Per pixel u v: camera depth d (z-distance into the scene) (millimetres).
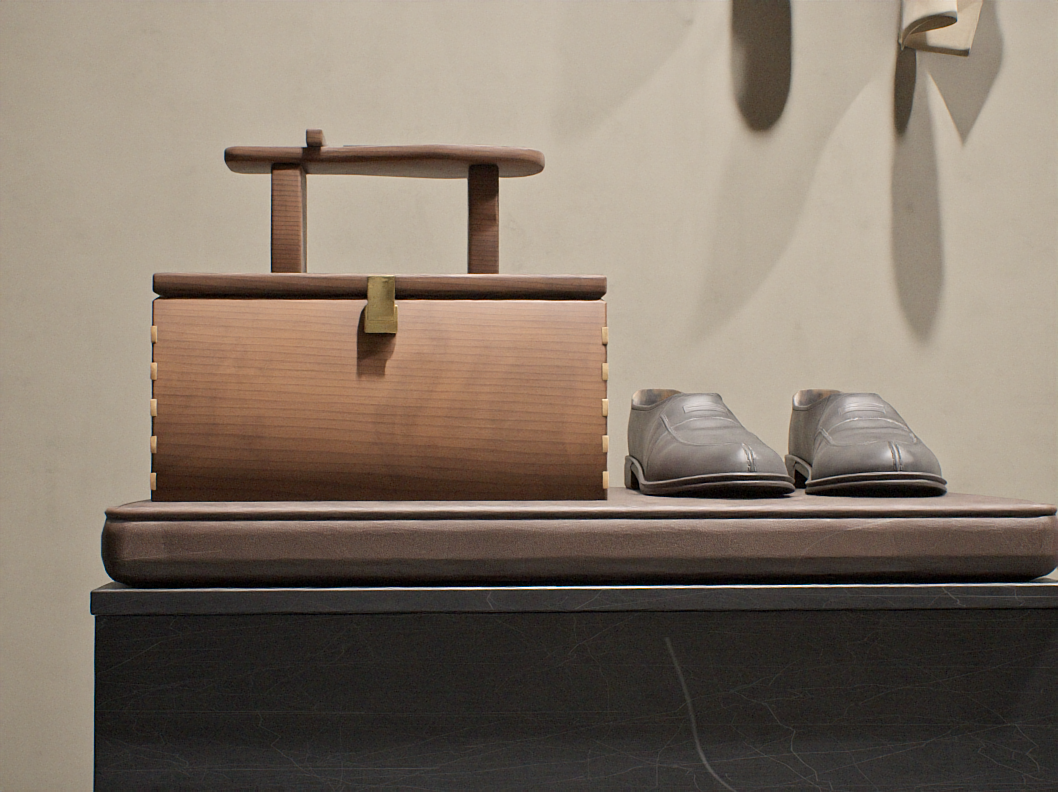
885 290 1453
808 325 1448
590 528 987
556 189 1438
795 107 1453
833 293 1450
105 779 974
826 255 1451
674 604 986
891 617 1006
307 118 1427
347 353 1017
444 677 988
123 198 1416
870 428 1138
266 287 1016
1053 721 1010
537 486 1022
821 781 1000
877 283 1453
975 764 1006
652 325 1440
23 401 1405
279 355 1015
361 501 1015
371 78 1431
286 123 1426
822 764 1000
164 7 1423
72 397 1408
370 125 1430
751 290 1446
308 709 983
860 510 999
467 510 985
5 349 1406
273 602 972
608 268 1439
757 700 999
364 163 1097
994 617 1009
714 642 999
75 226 1412
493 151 1091
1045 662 1010
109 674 976
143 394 1411
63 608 1402
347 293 1020
